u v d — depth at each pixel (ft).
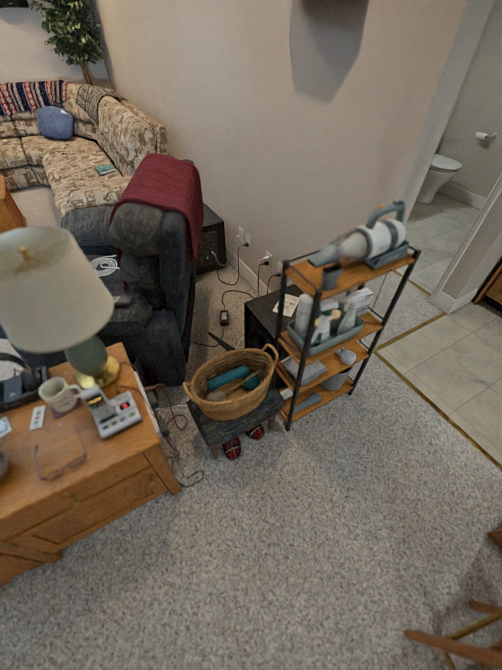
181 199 4.175
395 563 4.081
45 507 3.060
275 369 4.770
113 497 3.714
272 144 5.216
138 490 3.940
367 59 3.252
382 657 3.476
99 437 3.240
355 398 5.810
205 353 6.550
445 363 6.375
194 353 6.549
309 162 4.605
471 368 6.287
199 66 6.352
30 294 2.347
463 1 2.397
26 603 3.786
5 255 2.745
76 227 6.061
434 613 3.733
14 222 8.901
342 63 3.524
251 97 5.233
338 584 3.933
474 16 2.498
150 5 7.273
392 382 6.057
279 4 3.979
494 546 4.203
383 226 3.276
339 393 5.544
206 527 4.369
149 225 3.733
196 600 3.823
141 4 7.695
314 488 4.727
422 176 3.543
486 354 6.540
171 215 3.902
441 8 2.536
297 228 5.489
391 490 4.706
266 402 4.511
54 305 2.483
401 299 7.761
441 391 5.912
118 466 3.250
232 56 5.262
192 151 8.353
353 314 3.977
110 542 4.238
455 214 10.942
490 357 6.485
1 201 8.403
